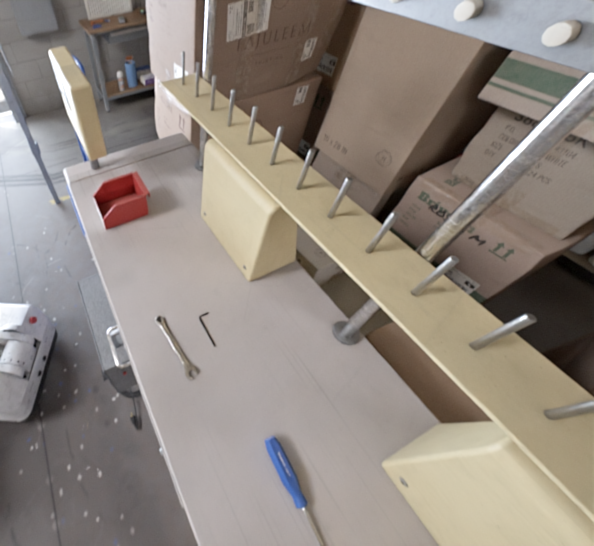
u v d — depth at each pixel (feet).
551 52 0.799
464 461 1.121
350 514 1.475
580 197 2.724
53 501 4.841
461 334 1.109
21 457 5.230
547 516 0.925
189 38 3.178
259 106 4.072
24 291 7.305
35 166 10.388
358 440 1.656
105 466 5.086
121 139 11.116
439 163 4.060
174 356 1.992
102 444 5.282
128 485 4.913
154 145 3.475
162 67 4.053
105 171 3.238
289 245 2.135
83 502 4.813
